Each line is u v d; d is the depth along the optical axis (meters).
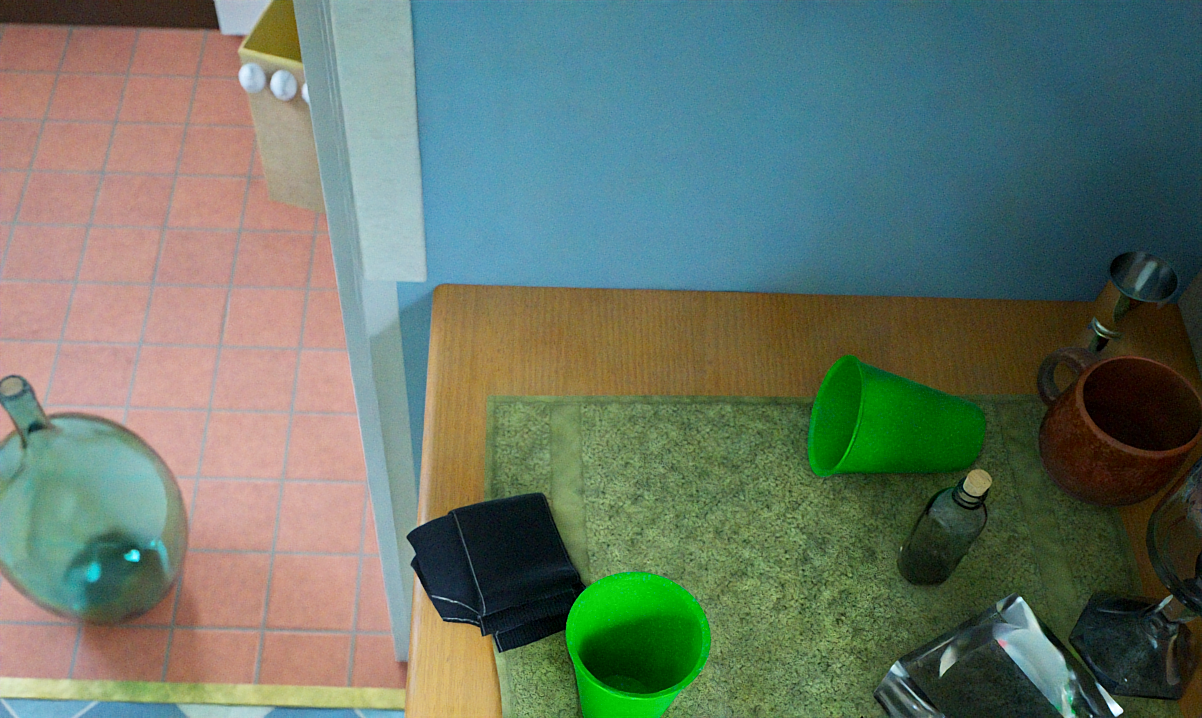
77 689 1.743
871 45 0.712
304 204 2.196
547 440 0.826
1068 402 0.769
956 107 0.750
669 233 0.849
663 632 0.682
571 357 0.866
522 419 0.834
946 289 0.893
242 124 2.306
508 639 0.751
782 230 0.844
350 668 1.770
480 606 0.741
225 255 2.148
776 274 0.883
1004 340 0.879
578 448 0.823
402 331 0.948
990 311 0.892
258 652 1.780
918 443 0.767
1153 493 0.776
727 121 0.763
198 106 2.328
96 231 2.170
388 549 1.477
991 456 0.825
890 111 0.753
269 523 1.886
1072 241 0.847
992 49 0.713
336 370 2.030
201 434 1.964
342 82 0.729
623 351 0.869
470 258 0.875
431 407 0.845
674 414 0.838
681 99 0.749
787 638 0.757
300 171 2.127
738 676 0.743
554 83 0.741
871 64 0.724
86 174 2.237
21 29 2.424
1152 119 0.754
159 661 1.770
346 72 0.722
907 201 0.818
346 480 1.926
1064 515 0.803
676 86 0.741
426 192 0.821
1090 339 0.842
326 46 0.771
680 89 0.742
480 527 0.766
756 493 0.808
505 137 0.778
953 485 0.813
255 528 1.881
